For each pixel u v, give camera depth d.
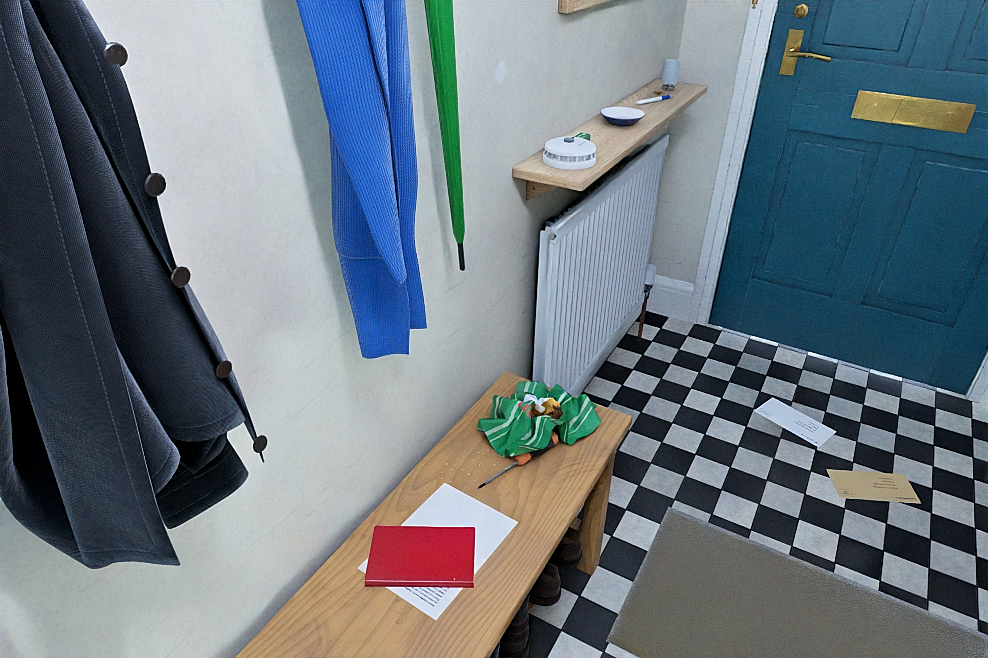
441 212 1.208
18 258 0.459
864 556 1.716
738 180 2.305
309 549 1.143
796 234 2.298
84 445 0.538
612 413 1.480
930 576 1.668
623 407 2.199
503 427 1.366
